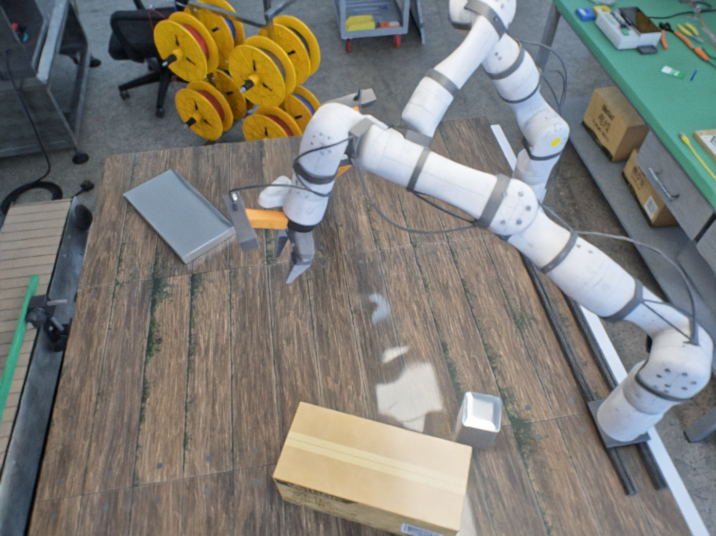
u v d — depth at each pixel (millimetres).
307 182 891
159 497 1088
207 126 2817
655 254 2313
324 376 1254
